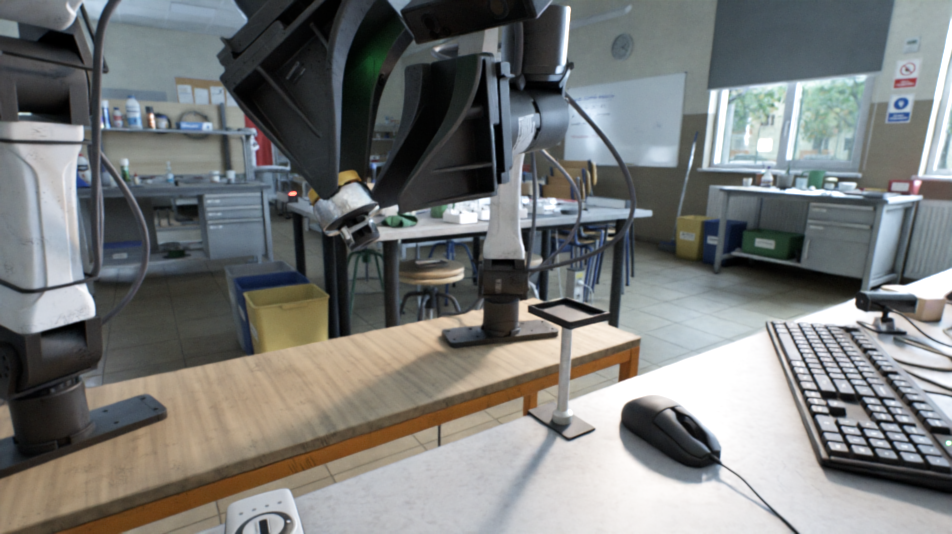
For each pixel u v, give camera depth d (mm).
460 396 669
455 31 391
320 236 6149
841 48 4109
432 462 484
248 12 299
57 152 447
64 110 449
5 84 400
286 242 5722
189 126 3946
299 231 3113
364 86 335
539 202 2690
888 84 3896
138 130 3748
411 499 432
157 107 4095
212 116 4323
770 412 586
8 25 7353
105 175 3612
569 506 426
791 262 4092
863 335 770
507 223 784
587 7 6300
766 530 402
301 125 295
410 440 1829
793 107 4567
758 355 753
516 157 759
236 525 372
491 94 355
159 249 4312
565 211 2442
